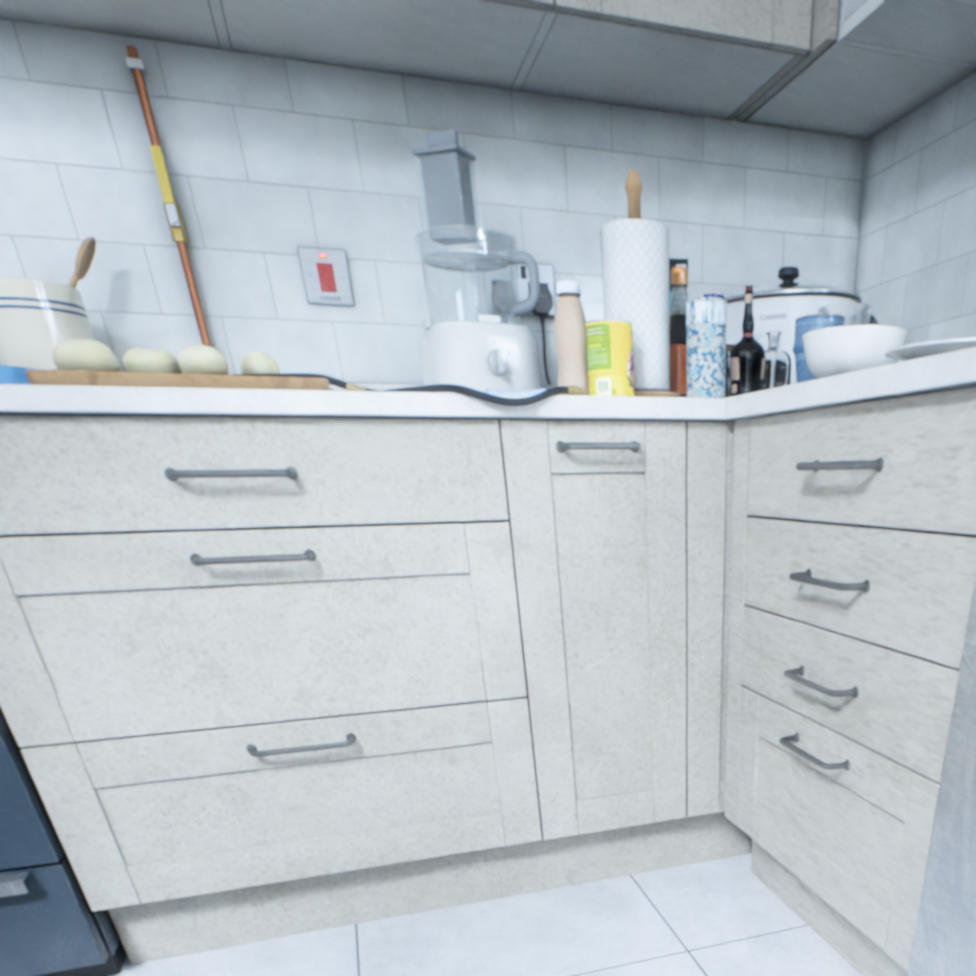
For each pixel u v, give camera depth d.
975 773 0.914
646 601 1.442
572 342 1.349
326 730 1.342
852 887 1.254
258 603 1.226
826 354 1.118
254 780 1.345
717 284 1.746
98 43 1.276
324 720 1.334
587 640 1.437
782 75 1.437
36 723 1.190
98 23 1.247
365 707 1.348
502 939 1.542
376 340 1.579
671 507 1.374
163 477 1.109
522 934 1.558
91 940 1.350
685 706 1.561
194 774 1.301
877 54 1.369
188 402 1.066
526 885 1.700
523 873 1.684
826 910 1.492
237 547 1.177
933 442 0.902
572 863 1.715
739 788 1.591
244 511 1.160
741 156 1.653
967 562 0.888
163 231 1.401
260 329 1.509
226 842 1.376
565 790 1.553
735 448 1.339
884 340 1.096
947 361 0.834
